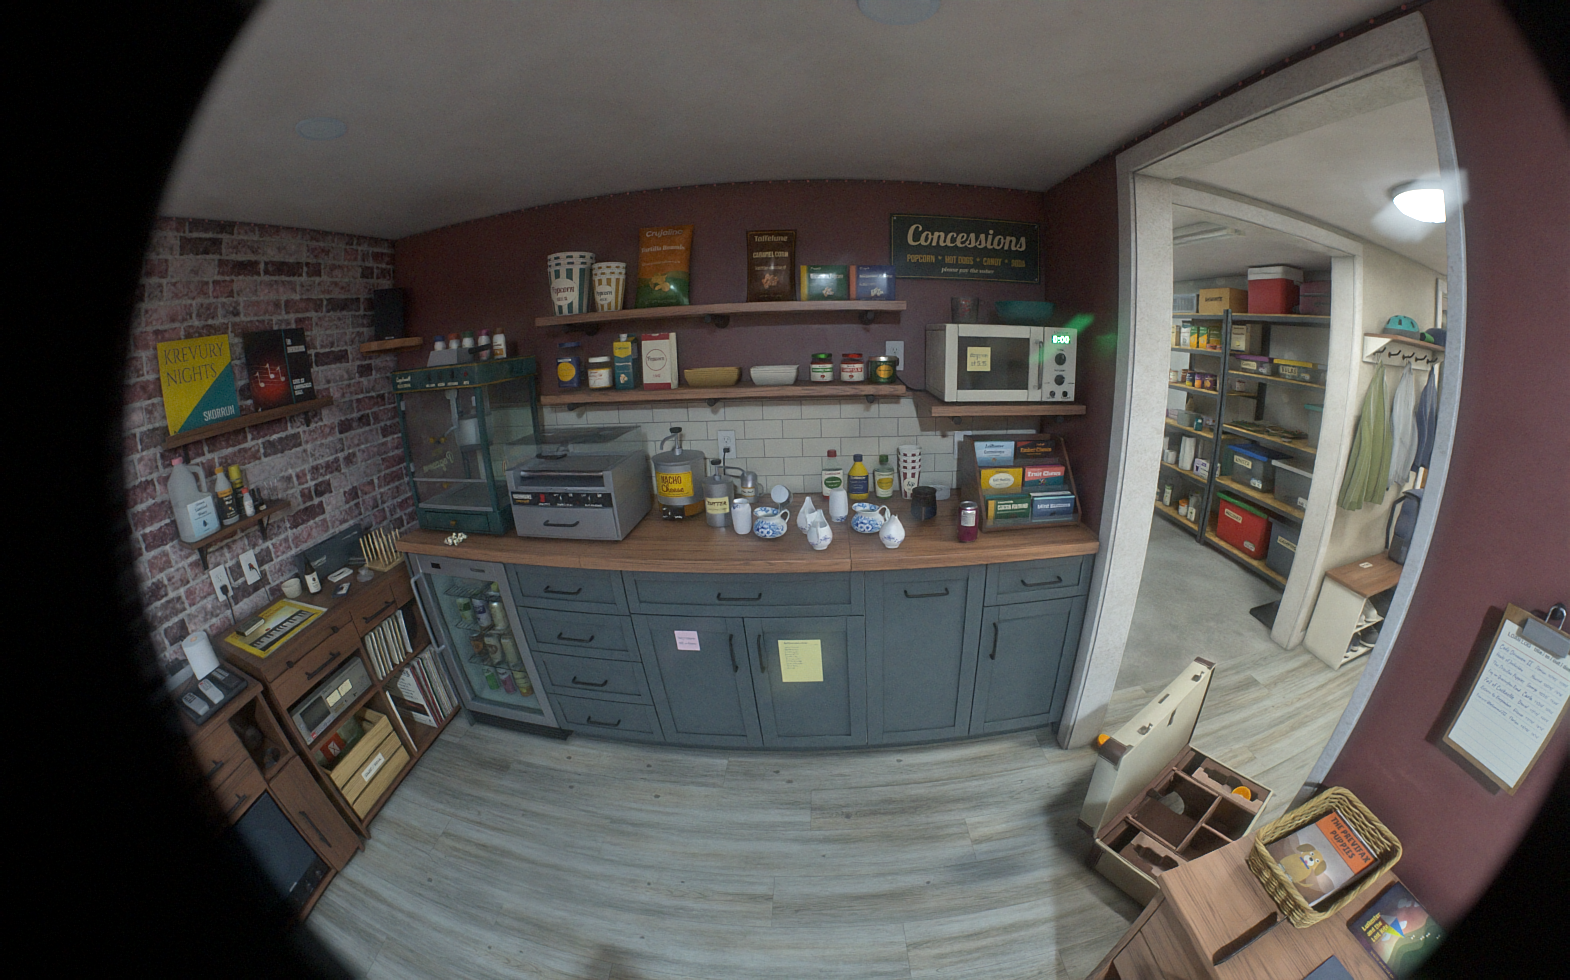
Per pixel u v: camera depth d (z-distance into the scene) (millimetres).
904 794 1461
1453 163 319
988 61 847
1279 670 1819
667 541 1477
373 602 1118
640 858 1090
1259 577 2744
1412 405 1683
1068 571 1517
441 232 1575
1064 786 1436
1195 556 3168
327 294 1177
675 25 663
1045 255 1871
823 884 1091
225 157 362
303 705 705
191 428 538
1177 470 3691
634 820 1234
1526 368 274
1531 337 261
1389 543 1948
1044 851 1174
